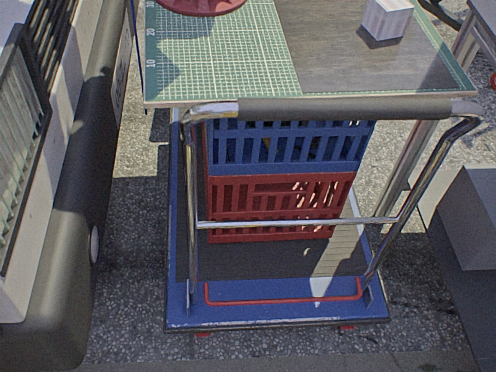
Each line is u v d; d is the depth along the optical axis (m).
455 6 2.642
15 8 0.742
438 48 0.929
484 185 1.219
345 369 1.321
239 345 1.343
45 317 0.753
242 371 1.298
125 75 1.397
